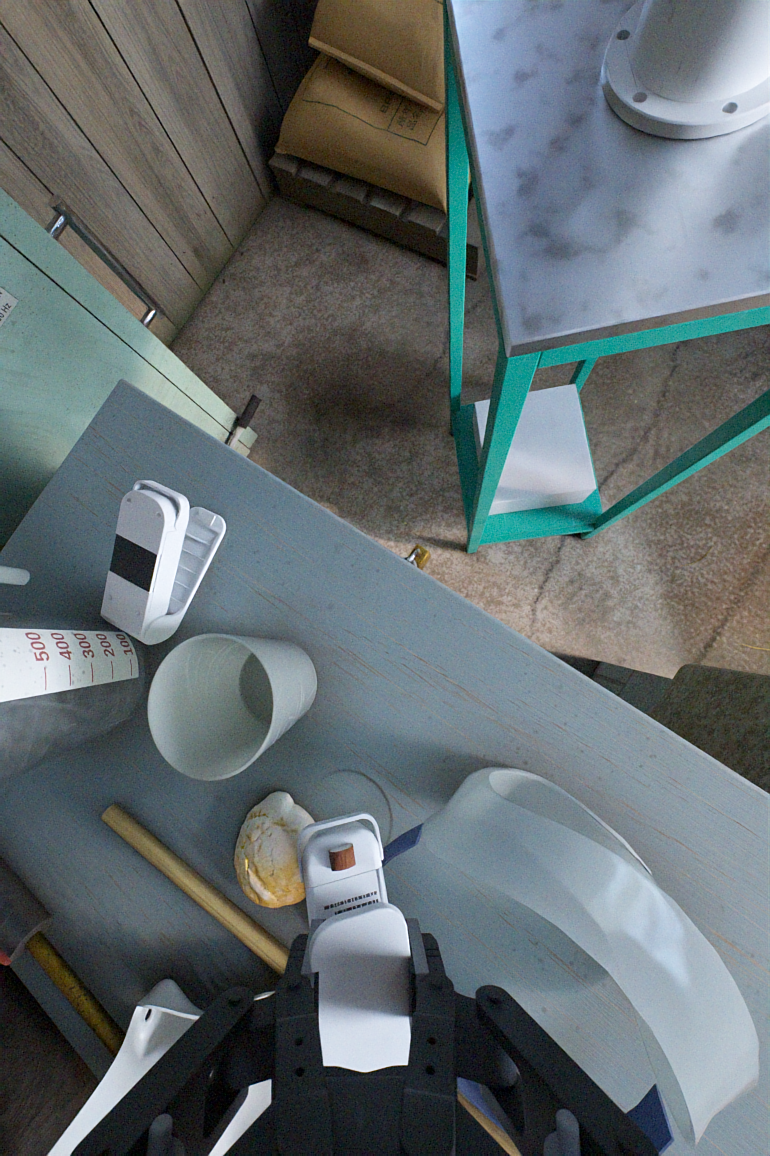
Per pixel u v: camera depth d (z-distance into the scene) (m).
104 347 0.759
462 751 0.266
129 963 0.285
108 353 0.771
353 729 0.281
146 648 0.320
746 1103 0.215
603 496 1.087
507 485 0.889
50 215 0.995
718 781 0.238
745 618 0.985
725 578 1.005
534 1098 0.113
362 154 1.131
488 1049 0.131
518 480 0.887
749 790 0.235
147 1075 0.112
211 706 0.303
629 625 1.029
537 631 1.067
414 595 0.287
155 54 0.996
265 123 1.292
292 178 1.327
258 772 0.289
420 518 1.171
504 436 0.422
